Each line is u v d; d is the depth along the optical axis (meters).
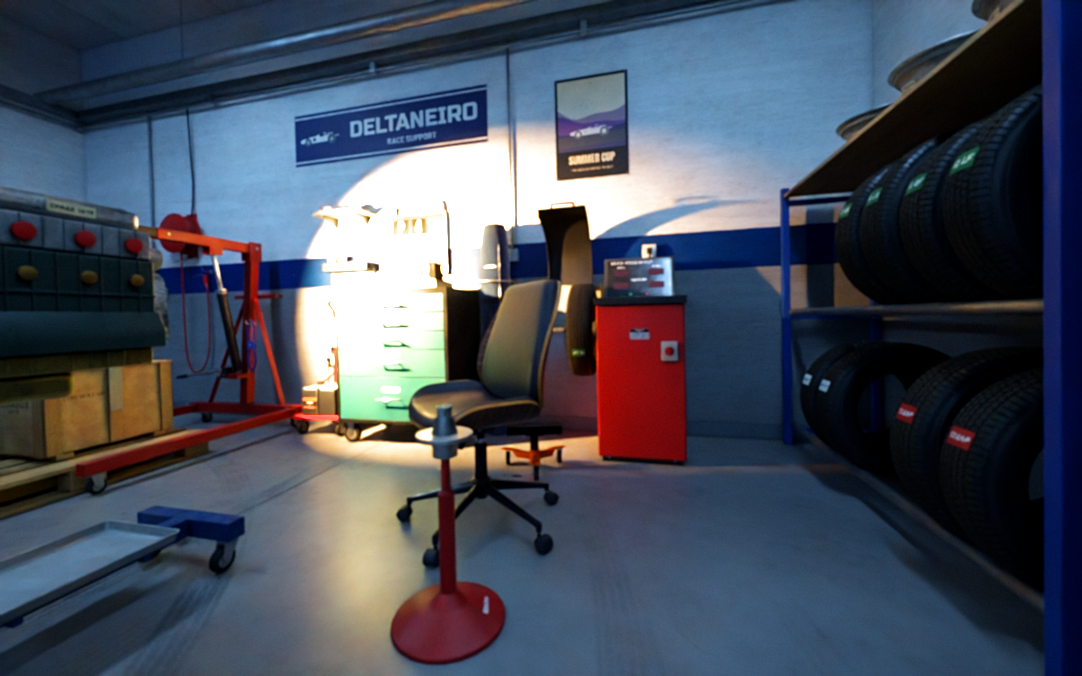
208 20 3.778
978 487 1.011
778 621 1.111
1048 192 0.896
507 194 3.108
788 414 2.581
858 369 1.767
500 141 3.113
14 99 3.704
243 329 3.397
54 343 1.029
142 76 3.522
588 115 2.944
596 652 1.022
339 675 0.971
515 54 3.071
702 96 2.759
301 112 3.548
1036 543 0.978
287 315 3.626
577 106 2.962
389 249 3.364
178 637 1.101
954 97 1.389
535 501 1.868
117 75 3.588
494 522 1.684
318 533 1.627
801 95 2.616
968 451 1.035
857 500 1.808
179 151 3.894
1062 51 0.866
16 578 1.095
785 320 2.575
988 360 1.166
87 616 1.188
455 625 1.068
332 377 3.524
